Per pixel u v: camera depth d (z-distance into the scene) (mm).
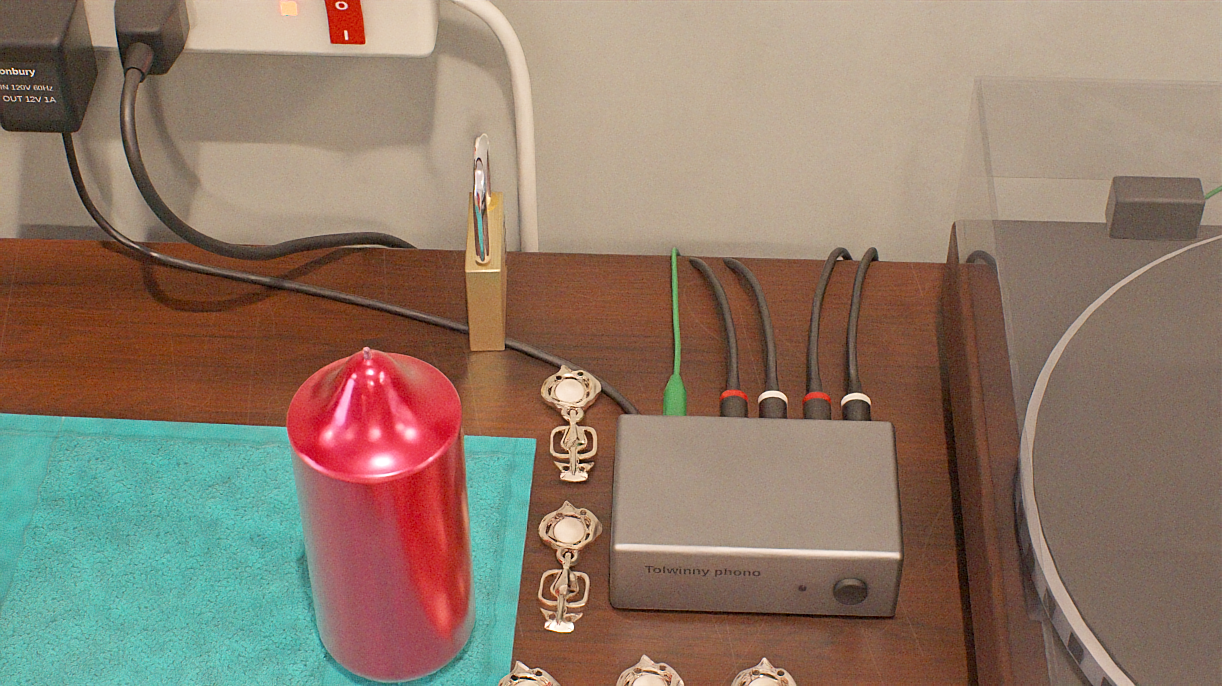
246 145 1007
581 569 861
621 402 917
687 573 825
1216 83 958
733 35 950
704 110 981
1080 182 1002
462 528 774
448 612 792
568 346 947
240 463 894
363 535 746
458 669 822
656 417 863
